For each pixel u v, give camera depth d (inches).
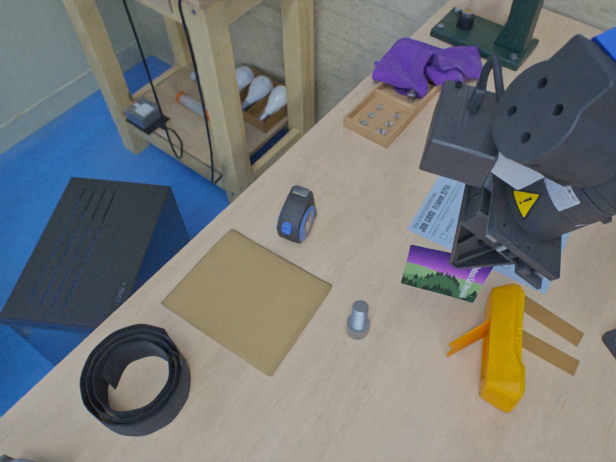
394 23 55.93
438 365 25.47
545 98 11.39
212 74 50.67
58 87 81.96
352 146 34.08
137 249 49.21
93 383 22.97
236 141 58.86
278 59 72.14
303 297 27.33
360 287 27.99
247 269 28.31
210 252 28.87
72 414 24.10
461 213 16.19
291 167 33.01
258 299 27.26
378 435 23.56
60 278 47.37
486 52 38.86
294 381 25.00
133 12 86.38
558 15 42.74
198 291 27.53
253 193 31.77
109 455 23.07
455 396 24.59
